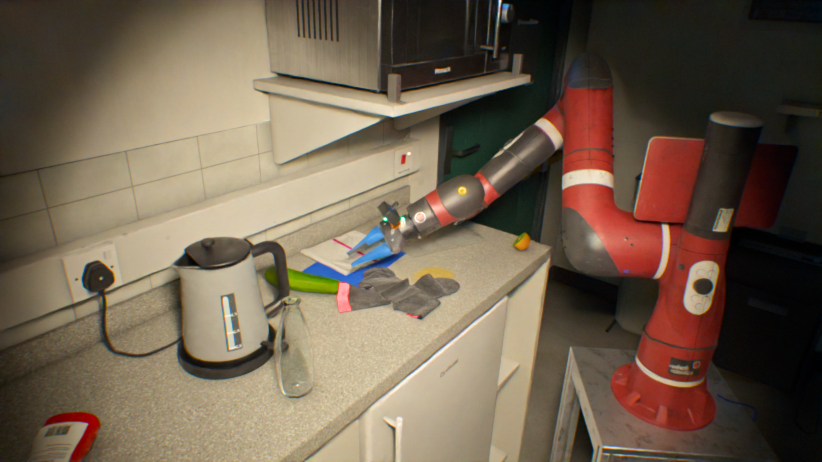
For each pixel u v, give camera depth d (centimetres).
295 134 123.9
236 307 97.0
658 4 245.1
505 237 158.6
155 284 115.7
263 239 136.2
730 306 238.4
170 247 111.1
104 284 98.7
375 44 102.8
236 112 120.9
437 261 143.7
